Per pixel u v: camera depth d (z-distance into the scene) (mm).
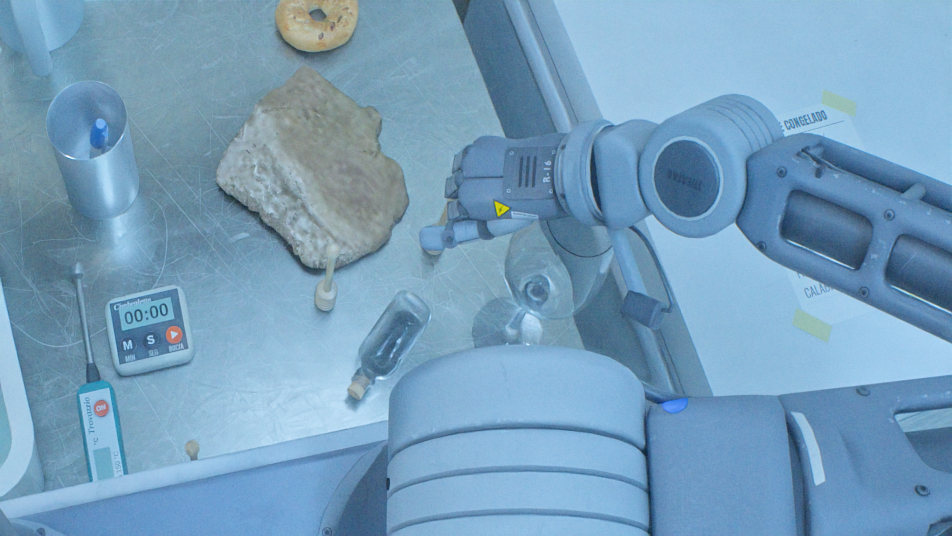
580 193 654
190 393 934
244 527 587
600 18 1029
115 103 913
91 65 1026
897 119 998
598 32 1024
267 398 933
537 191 686
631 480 396
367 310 954
